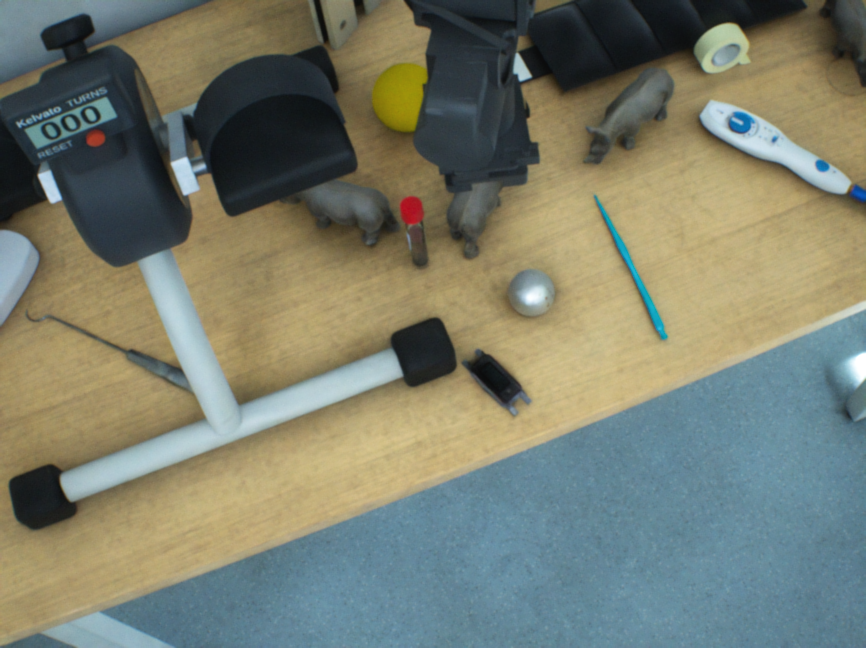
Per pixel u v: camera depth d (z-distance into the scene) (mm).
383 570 1610
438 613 1575
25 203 870
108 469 889
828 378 1687
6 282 993
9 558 896
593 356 939
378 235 1009
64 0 1090
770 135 995
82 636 1077
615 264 977
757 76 1059
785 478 1622
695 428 1670
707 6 1075
